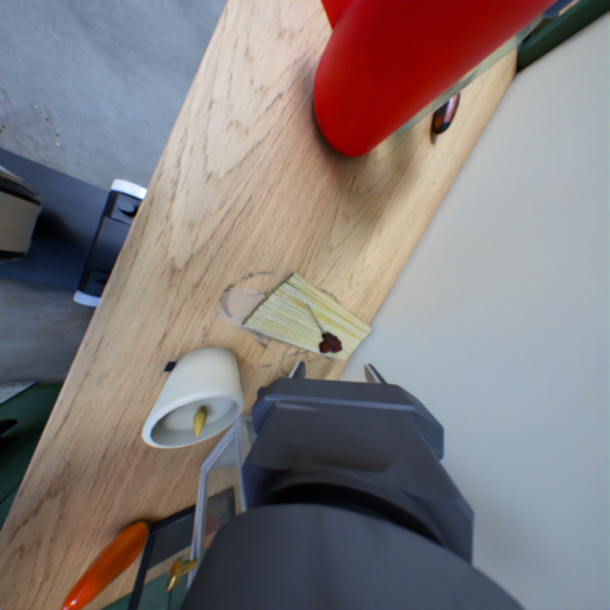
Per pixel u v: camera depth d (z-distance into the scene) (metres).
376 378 0.131
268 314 0.196
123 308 0.137
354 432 0.072
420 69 0.101
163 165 0.121
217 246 0.155
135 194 0.489
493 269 0.211
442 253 0.270
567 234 0.174
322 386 0.107
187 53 0.563
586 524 0.117
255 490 0.060
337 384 0.109
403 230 0.281
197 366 0.143
